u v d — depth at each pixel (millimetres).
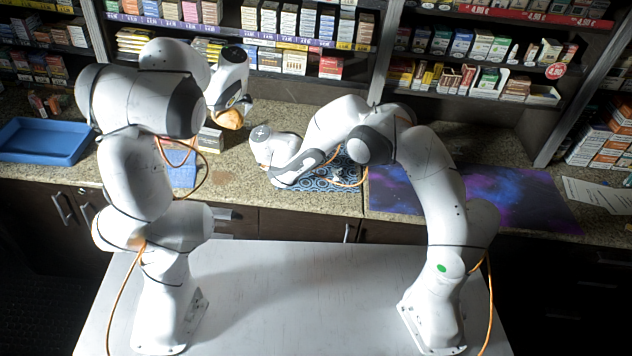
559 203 1668
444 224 928
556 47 1515
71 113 1770
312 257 1304
